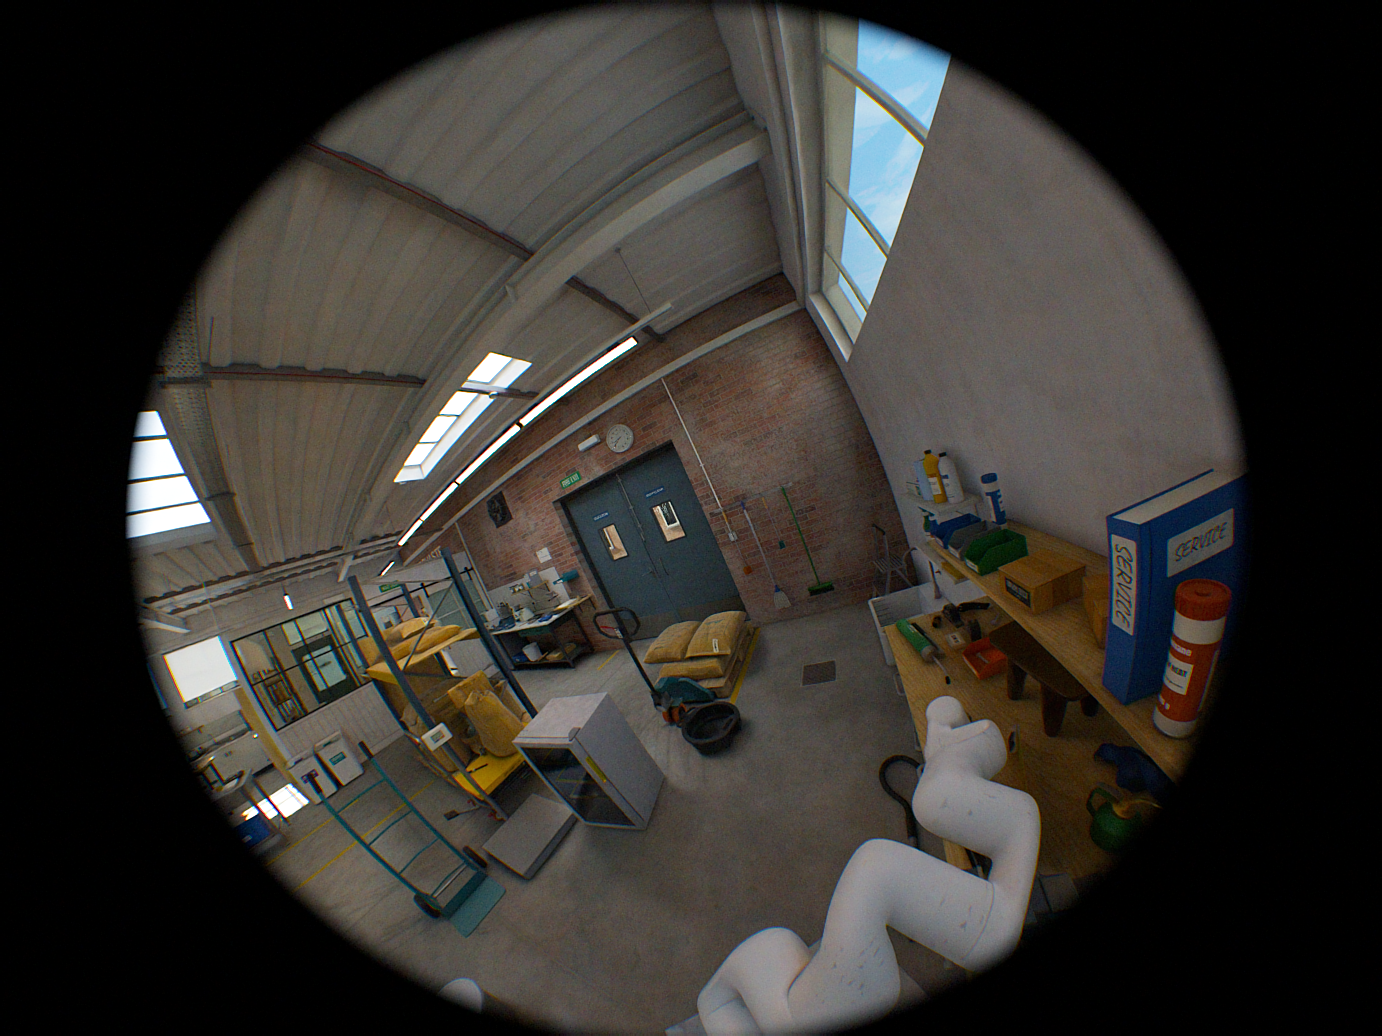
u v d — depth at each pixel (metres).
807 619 3.276
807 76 0.454
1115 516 0.210
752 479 3.252
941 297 0.711
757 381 2.989
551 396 2.167
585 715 1.502
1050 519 0.629
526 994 0.416
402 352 1.651
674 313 2.864
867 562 2.999
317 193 0.459
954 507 1.096
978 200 0.348
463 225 0.997
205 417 0.629
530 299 1.561
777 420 3.016
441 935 0.632
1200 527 0.129
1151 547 0.166
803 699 2.075
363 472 2.821
